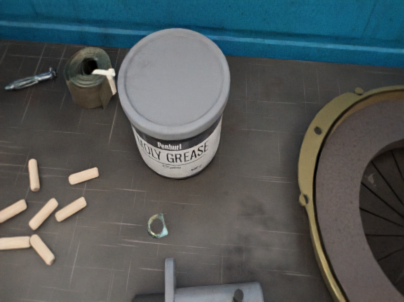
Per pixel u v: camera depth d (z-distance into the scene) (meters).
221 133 0.387
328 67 0.433
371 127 0.356
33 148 0.377
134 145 0.380
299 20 0.434
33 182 0.349
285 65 0.435
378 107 0.368
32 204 0.347
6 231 0.334
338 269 0.290
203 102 0.308
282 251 0.327
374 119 0.361
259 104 0.406
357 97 0.362
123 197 0.351
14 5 0.452
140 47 0.337
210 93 0.313
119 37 0.476
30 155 0.373
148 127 0.293
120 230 0.335
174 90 0.314
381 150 0.351
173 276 0.285
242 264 0.321
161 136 0.295
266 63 0.436
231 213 0.344
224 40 0.467
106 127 0.390
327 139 0.344
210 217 0.342
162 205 0.348
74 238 0.332
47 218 0.341
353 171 0.333
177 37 0.345
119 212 0.344
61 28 0.474
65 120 0.394
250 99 0.410
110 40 0.481
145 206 0.347
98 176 0.362
